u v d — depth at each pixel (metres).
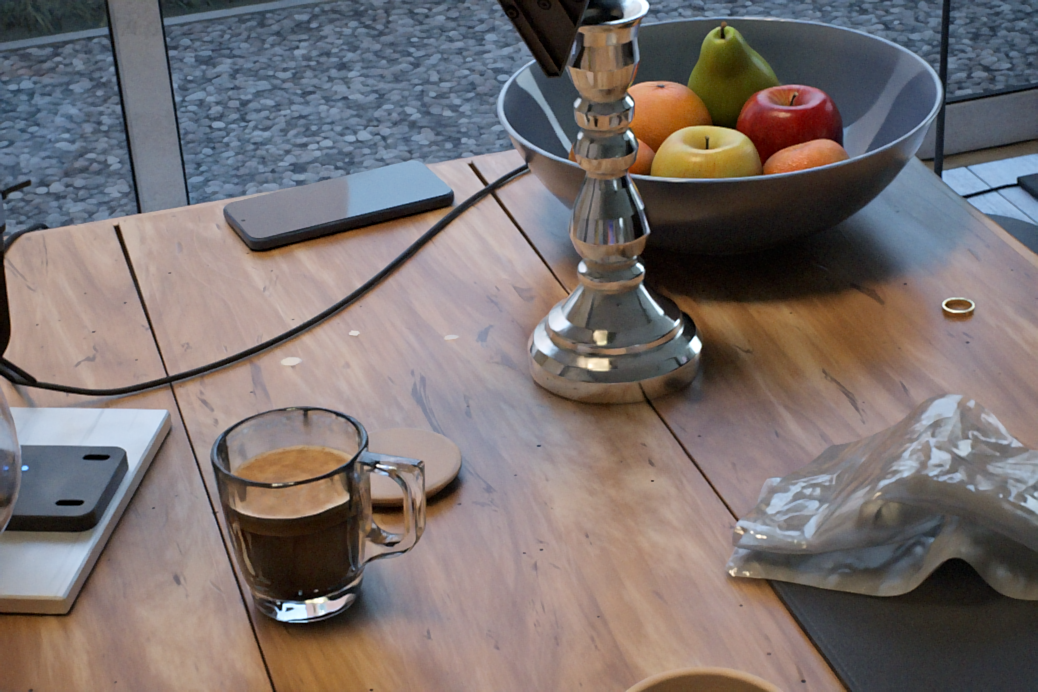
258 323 1.425
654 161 1.456
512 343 1.378
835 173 1.370
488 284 1.455
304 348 1.390
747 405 1.290
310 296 1.456
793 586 1.116
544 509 1.203
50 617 1.140
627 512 1.195
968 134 3.476
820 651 1.069
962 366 1.316
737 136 1.450
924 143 3.460
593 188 1.282
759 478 1.217
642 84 1.530
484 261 1.487
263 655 1.100
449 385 1.335
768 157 1.492
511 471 1.241
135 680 1.086
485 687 1.064
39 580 1.150
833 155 1.436
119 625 1.129
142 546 1.195
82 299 1.473
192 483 1.250
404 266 1.488
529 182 1.601
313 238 1.539
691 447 1.252
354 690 1.068
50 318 1.450
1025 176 3.372
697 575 1.138
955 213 1.507
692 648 1.082
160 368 1.377
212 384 1.355
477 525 1.193
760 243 1.420
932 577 1.115
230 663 1.094
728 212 1.378
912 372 1.313
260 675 1.083
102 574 1.173
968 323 1.364
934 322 1.368
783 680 1.054
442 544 1.179
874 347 1.344
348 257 1.507
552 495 1.216
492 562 1.160
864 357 1.333
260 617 1.128
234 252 1.526
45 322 1.445
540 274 1.464
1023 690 1.029
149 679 1.086
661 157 1.447
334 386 1.343
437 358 1.367
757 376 1.320
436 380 1.342
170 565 1.176
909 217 1.506
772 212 1.382
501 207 1.578
